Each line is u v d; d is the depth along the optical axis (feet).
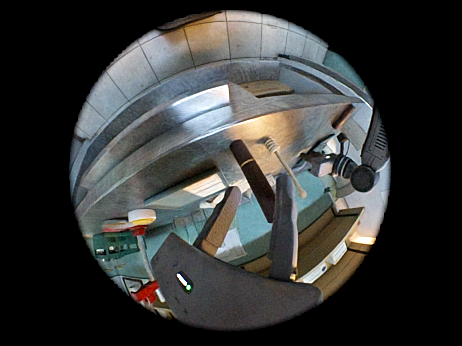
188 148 0.331
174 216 1.376
